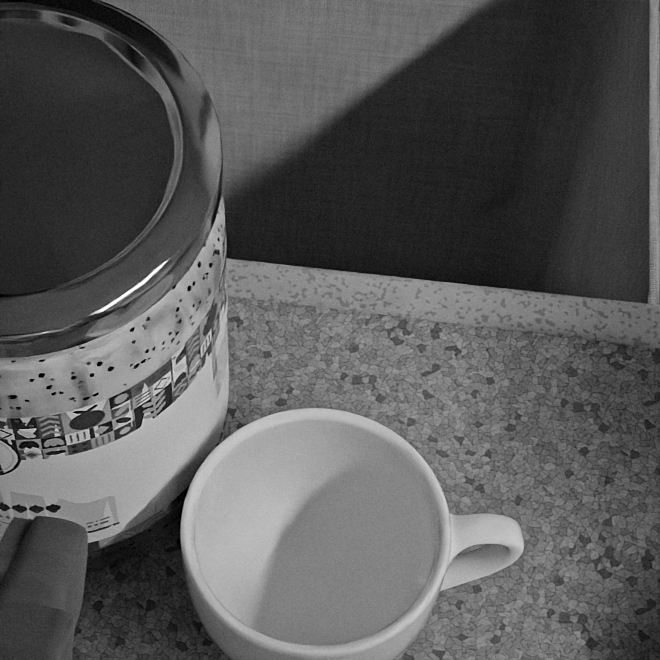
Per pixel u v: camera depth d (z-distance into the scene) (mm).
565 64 922
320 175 1029
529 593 476
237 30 924
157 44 381
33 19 384
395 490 451
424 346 509
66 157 368
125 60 380
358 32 918
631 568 480
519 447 496
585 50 904
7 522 426
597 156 881
